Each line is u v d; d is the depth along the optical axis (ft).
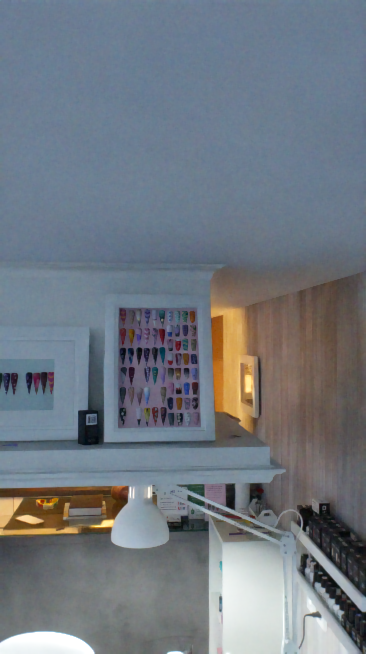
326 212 2.959
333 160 2.109
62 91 1.528
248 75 1.436
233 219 3.129
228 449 4.407
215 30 1.228
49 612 8.749
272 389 8.841
